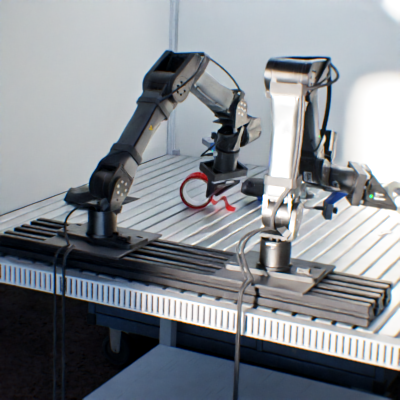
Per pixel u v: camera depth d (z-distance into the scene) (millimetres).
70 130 2627
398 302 1916
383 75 2796
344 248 2238
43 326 3986
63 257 1970
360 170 2104
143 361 3130
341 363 3165
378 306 1837
